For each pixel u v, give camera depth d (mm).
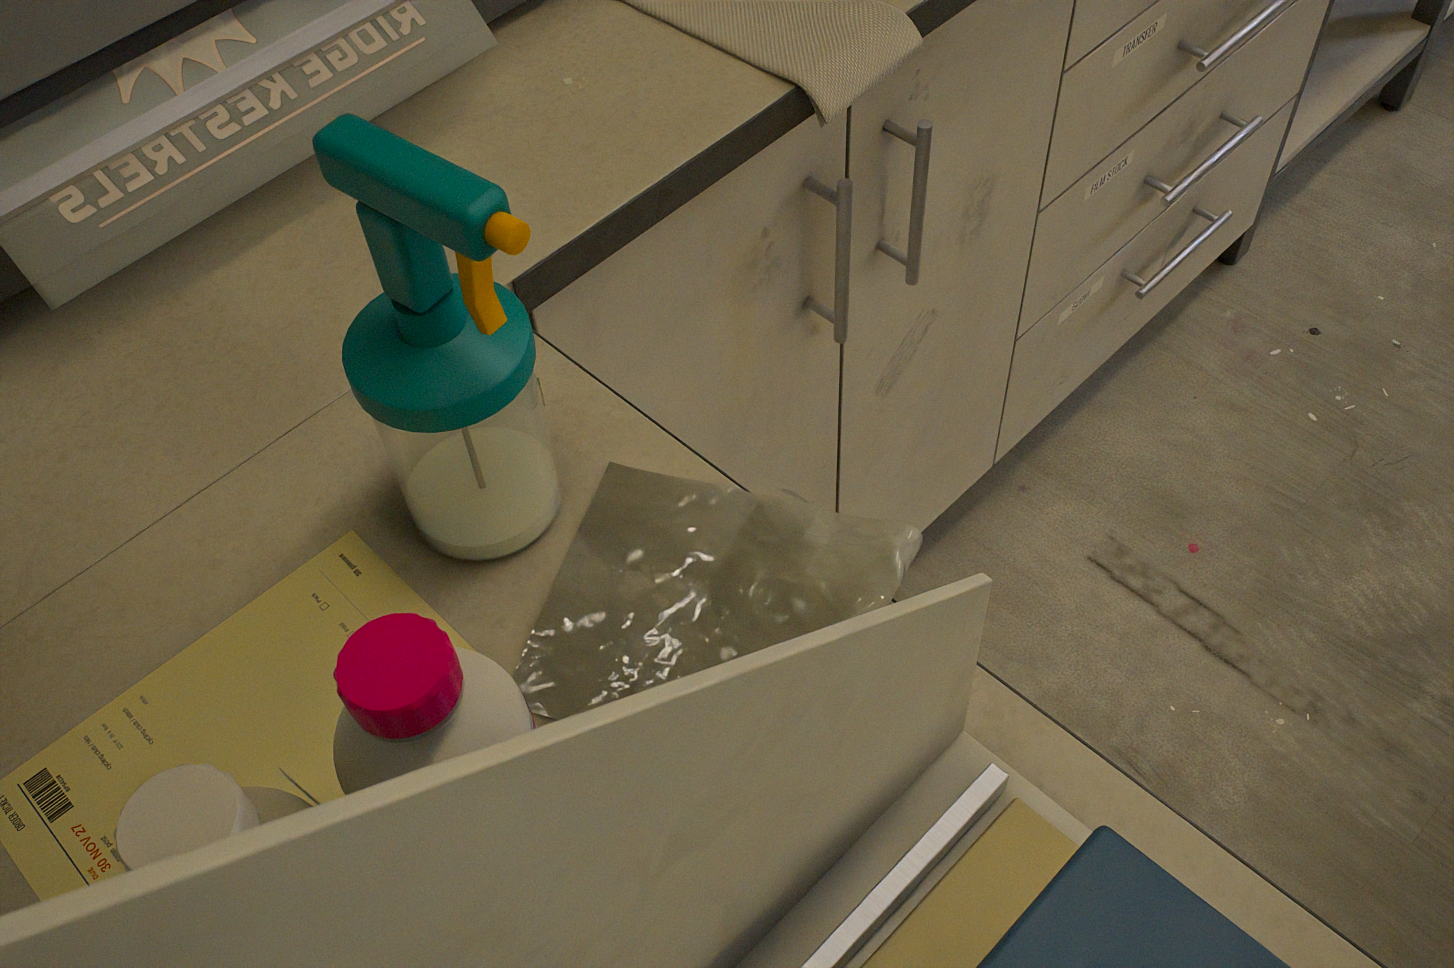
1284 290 2037
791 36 964
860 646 452
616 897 415
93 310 830
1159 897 469
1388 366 1935
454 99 942
